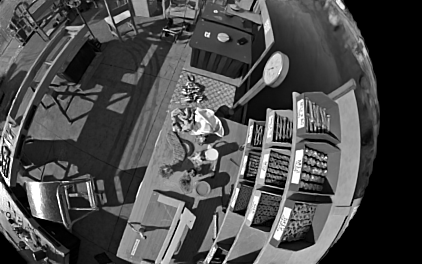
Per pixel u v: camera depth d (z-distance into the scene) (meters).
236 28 1.584
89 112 1.942
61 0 2.122
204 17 1.602
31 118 1.221
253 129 0.692
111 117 1.911
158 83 2.070
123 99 1.997
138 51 2.292
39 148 1.756
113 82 2.097
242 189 0.586
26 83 1.366
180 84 1.718
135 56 2.255
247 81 2.016
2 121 1.928
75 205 1.502
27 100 2.066
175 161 0.892
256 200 0.421
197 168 0.847
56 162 1.693
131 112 1.930
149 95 2.009
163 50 2.284
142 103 1.970
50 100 2.035
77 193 1.466
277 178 0.434
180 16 2.399
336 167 0.230
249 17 1.255
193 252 0.689
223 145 0.927
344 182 0.171
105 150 1.763
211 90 1.686
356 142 0.165
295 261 0.161
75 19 2.849
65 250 0.852
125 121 1.889
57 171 1.650
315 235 0.170
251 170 0.630
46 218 0.890
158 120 1.887
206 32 1.495
